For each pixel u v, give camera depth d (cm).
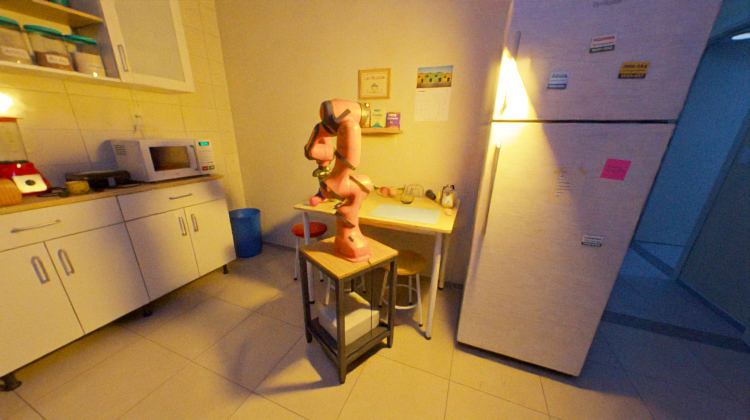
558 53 94.4
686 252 220.2
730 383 133.7
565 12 90.5
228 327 164.7
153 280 166.8
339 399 121.7
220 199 203.2
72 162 155.3
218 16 222.2
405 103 184.7
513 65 96.6
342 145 107.6
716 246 195.7
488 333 139.0
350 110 108.8
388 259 127.7
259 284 211.6
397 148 196.7
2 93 129.6
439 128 181.0
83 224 132.7
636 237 317.4
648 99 89.0
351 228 123.7
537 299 123.7
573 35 91.4
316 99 210.3
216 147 239.2
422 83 176.1
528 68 99.0
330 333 139.5
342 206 123.3
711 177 277.4
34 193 128.9
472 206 188.3
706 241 204.4
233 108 246.0
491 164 113.9
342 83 198.0
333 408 117.6
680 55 83.2
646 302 198.6
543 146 104.6
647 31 84.4
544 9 92.3
